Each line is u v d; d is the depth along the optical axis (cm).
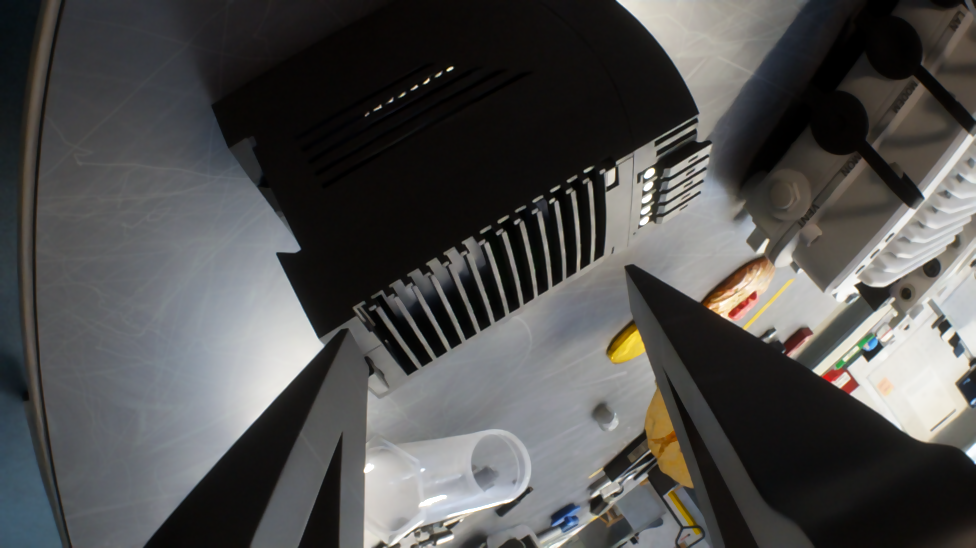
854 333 243.5
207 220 19.1
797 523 5.5
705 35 25.7
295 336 26.7
